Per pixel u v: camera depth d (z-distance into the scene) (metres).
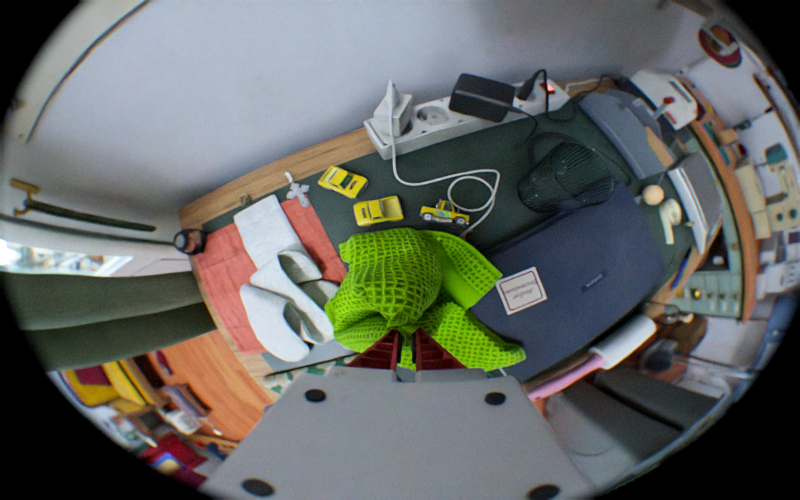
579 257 0.237
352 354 0.234
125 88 0.087
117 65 0.061
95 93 0.064
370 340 0.153
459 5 0.152
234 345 0.232
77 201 0.128
